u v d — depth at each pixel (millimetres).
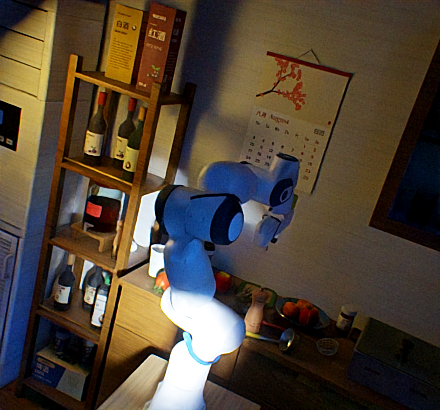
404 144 1686
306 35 2024
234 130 2212
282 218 1746
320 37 2005
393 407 1745
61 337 2532
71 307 2523
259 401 1926
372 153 2007
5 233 2395
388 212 1745
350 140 2030
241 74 2154
